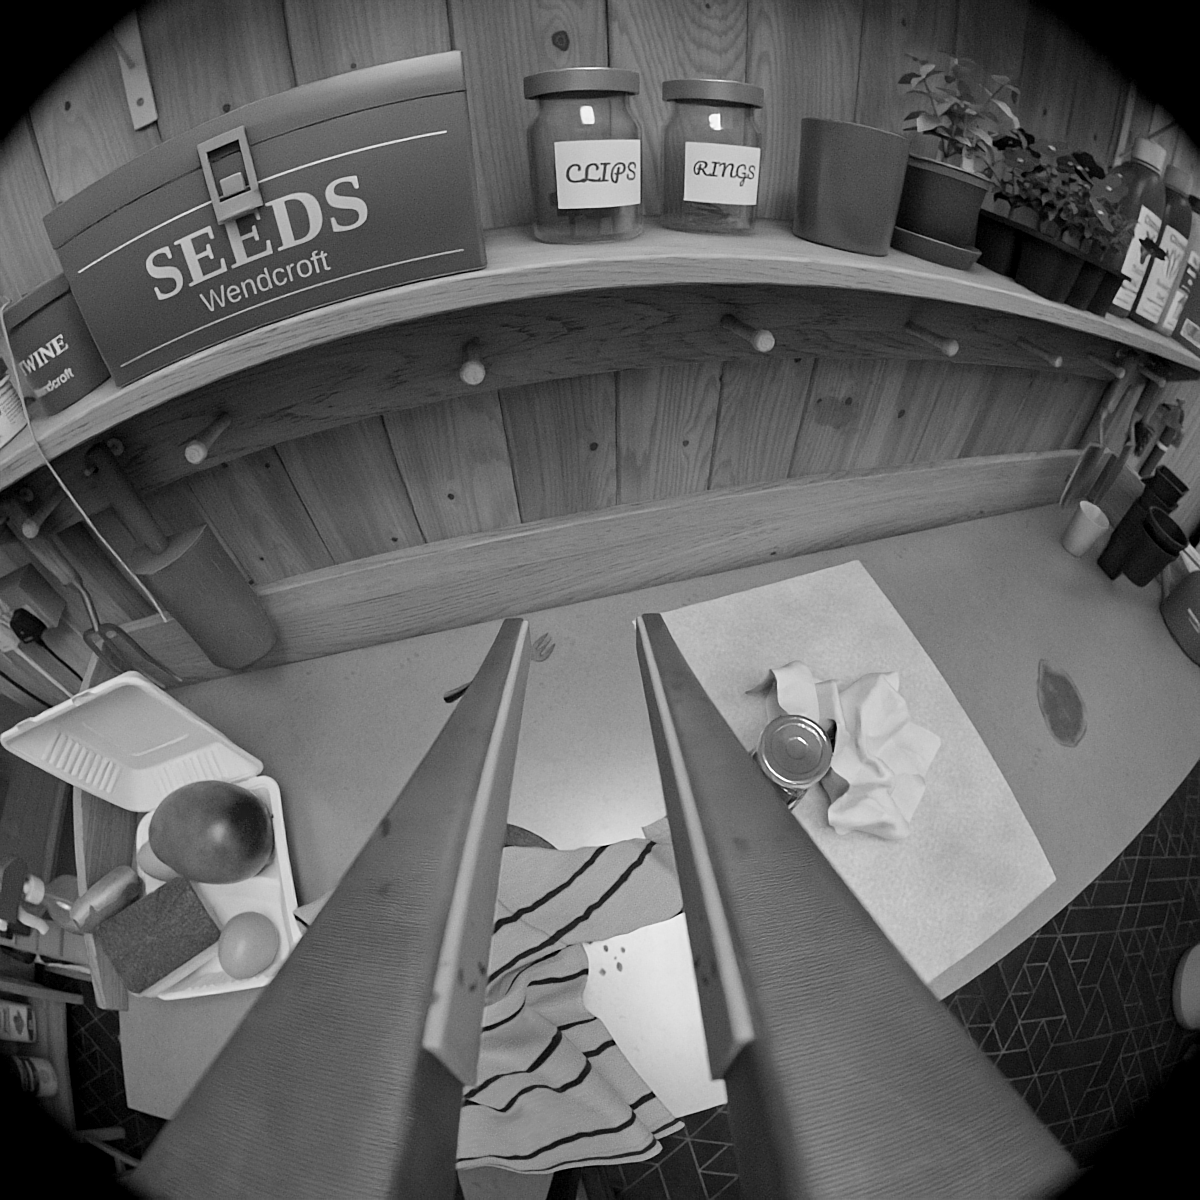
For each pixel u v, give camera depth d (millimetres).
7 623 398
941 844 420
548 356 392
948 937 357
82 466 309
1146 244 245
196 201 152
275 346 228
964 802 445
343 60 201
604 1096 281
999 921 354
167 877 369
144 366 204
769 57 252
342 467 488
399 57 213
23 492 289
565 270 244
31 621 407
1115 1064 573
